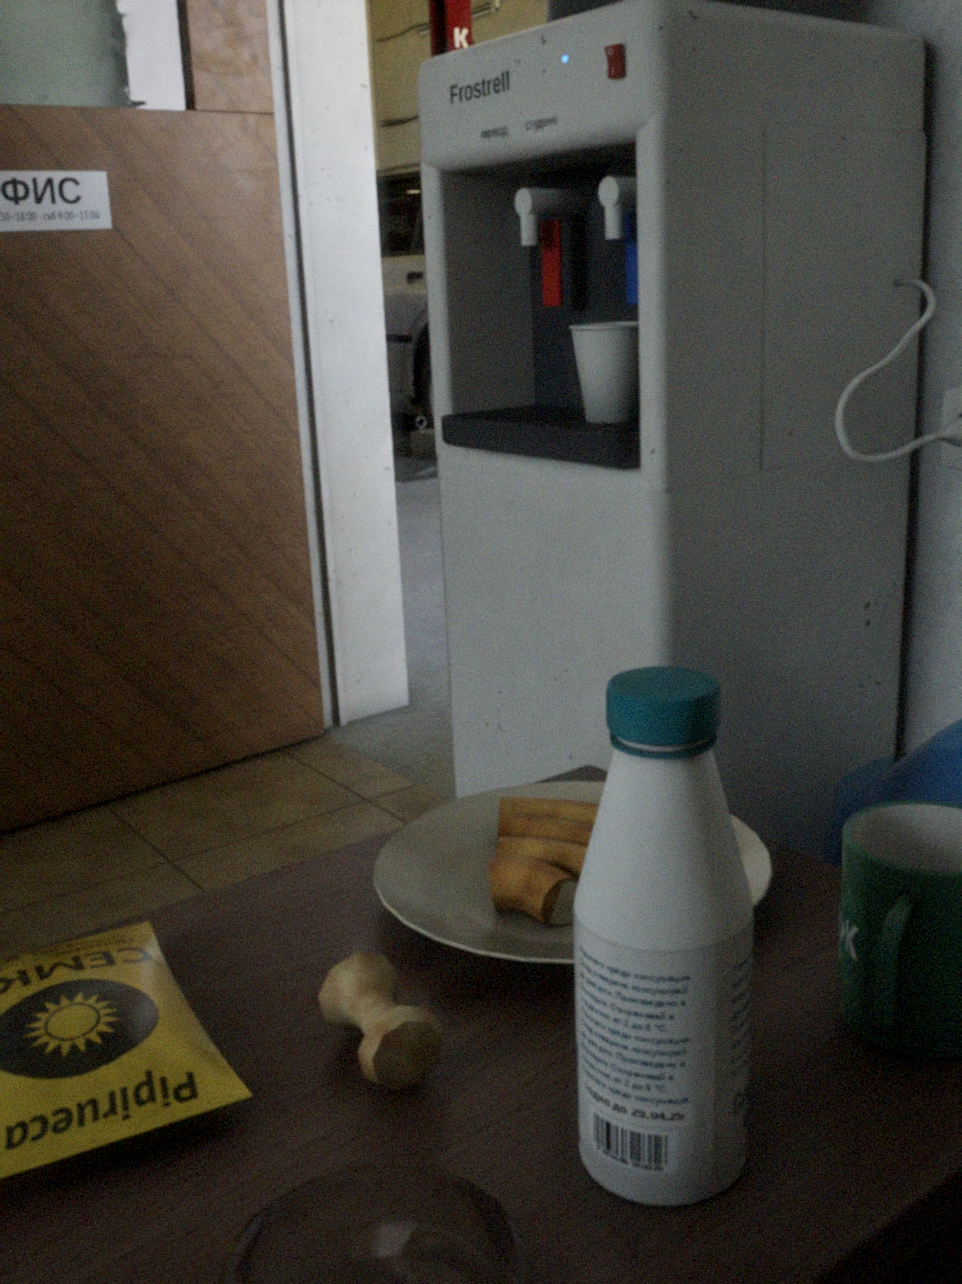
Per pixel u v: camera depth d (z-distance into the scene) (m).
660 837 0.438
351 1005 0.574
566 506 1.029
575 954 0.473
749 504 1.001
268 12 1.938
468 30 8.948
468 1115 0.532
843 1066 0.552
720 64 0.888
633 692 0.436
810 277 0.991
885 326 1.059
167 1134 0.527
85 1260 0.457
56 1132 0.500
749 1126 0.516
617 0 0.960
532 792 0.823
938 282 1.077
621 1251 0.451
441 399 1.151
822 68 0.951
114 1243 0.465
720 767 1.046
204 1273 0.449
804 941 0.658
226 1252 0.459
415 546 3.824
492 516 1.116
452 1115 0.532
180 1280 0.446
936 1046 0.546
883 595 1.135
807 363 1.009
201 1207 0.483
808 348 1.006
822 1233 0.454
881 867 0.535
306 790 2.000
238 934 0.693
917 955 0.536
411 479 5.117
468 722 1.219
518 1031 0.591
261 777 2.062
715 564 0.992
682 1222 0.464
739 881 0.452
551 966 0.646
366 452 2.213
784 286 0.975
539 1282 0.439
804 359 1.006
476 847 0.772
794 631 1.068
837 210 0.994
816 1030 0.580
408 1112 0.536
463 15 8.898
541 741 1.126
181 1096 0.522
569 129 0.935
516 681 1.138
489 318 1.154
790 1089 0.538
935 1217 0.480
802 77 0.940
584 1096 0.483
